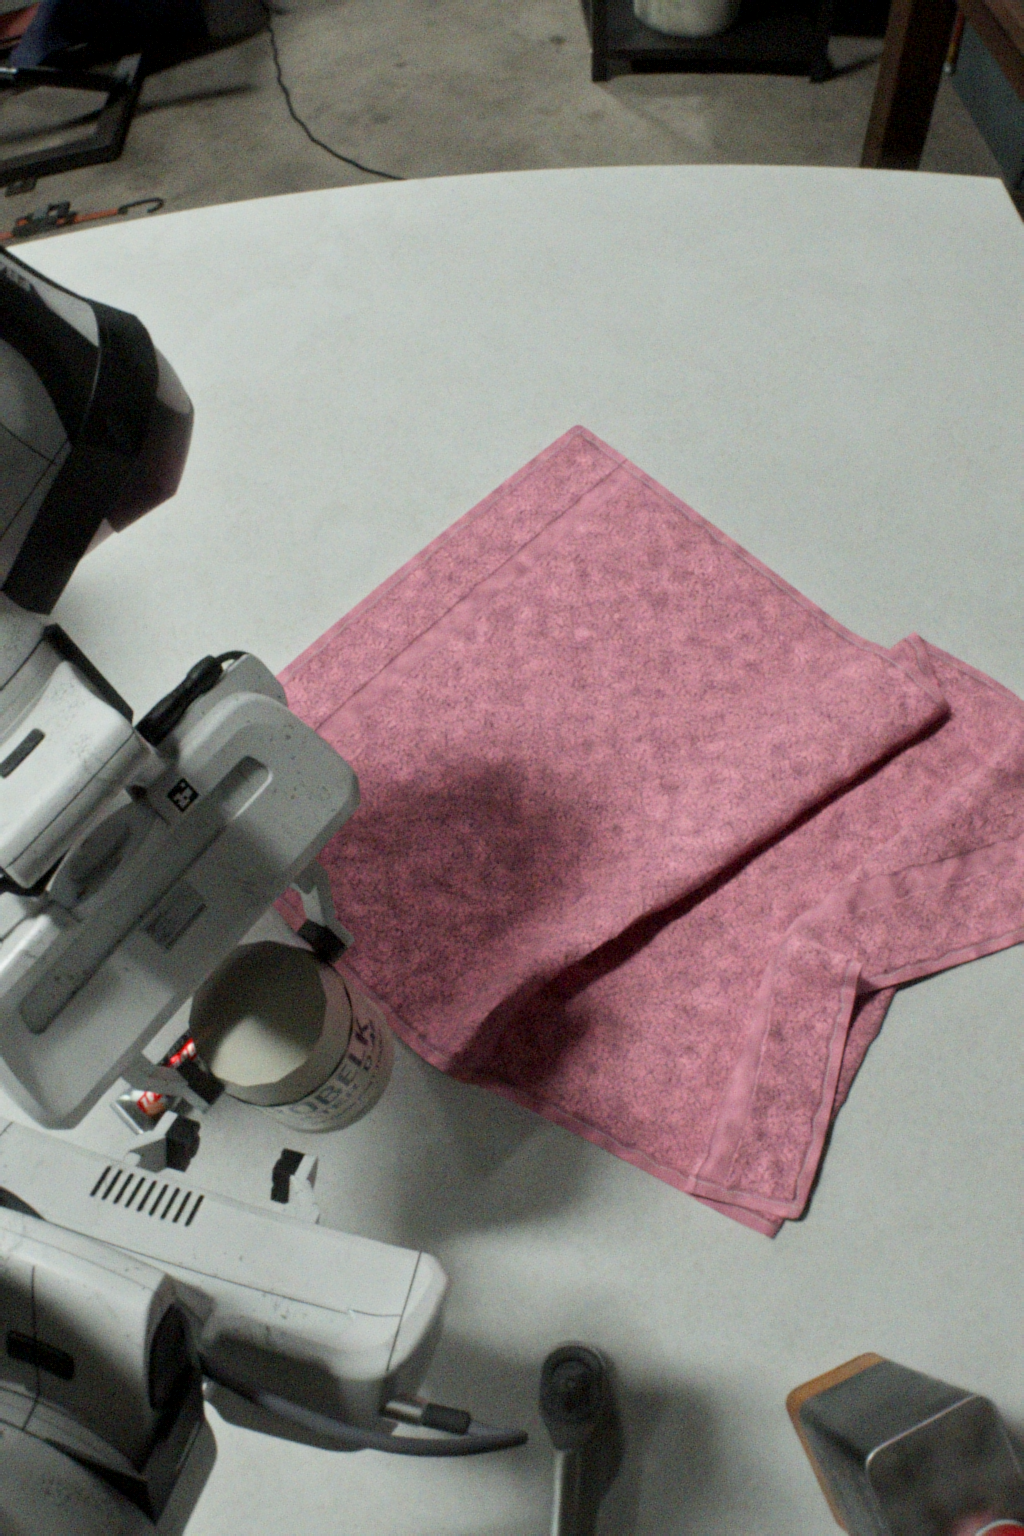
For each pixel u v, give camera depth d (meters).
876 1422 0.441
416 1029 0.672
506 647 0.767
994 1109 0.634
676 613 0.770
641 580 0.781
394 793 0.731
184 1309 0.331
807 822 0.709
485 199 0.952
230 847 0.450
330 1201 0.639
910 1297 0.595
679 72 2.388
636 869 0.689
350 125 2.355
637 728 0.739
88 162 2.361
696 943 0.684
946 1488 0.393
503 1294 0.613
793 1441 0.567
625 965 0.681
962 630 0.759
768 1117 0.630
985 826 0.693
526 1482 0.567
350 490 0.829
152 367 0.415
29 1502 0.233
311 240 0.943
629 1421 0.579
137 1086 0.442
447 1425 0.328
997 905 0.679
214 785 0.444
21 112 2.529
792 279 0.896
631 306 0.888
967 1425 0.403
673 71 2.391
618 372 0.860
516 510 0.809
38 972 0.406
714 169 0.958
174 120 2.427
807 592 0.776
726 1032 0.662
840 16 2.502
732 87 2.358
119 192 2.323
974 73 2.217
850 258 0.905
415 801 0.729
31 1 1.869
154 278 0.940
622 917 0.665
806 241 0.915
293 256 0.936
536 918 0.695
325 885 0.485
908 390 0.844
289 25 2.577
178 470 0.447
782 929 0.684
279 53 2.518
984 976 0.667
